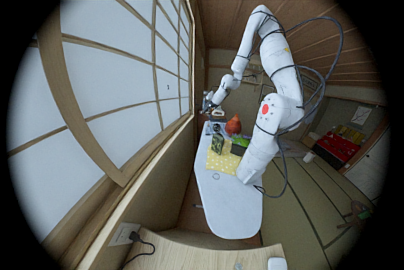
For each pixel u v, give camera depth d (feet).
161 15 0.436
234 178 0.904
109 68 0.303
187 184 3.065
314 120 4.360
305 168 2.860
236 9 1.008
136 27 0.307
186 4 0.612
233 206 0.596
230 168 1.055
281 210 1.564
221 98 1.421
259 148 0.586
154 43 0.564
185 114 2.244
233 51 3.923
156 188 0.925
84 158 0.270
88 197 0.213
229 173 0.976
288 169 3.184
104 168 0.335
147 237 0.394
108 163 0.370
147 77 0.718
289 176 2.764
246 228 0.391
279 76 0.415
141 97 0.717
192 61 1.937
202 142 1.672
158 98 0.965
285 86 0.407
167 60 0.978
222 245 0.575
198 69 2.875
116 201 0.358
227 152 1.380
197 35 1.655
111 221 0.237
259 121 0.585
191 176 3.451
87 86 0.209
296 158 3.838
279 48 0.291
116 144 0.496
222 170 1.022
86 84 0.199
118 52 0.293
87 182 0.259
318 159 3.124
